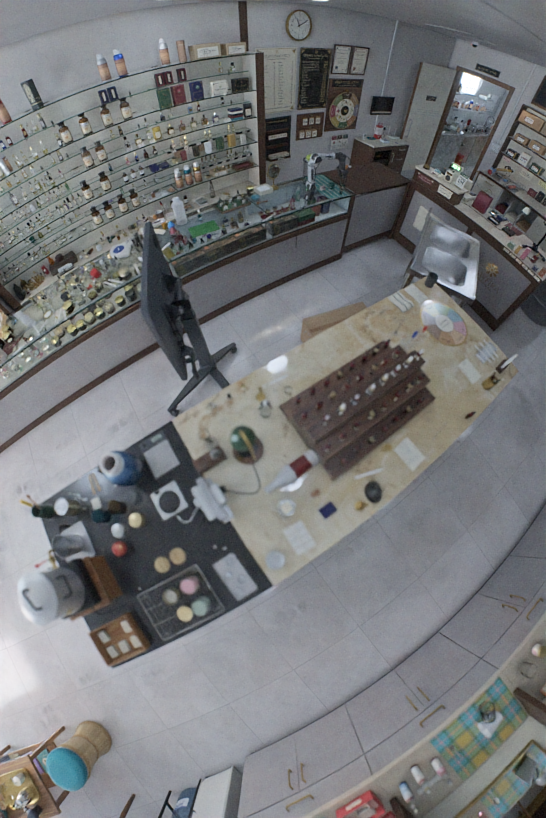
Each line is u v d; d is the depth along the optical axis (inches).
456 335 65.68
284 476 49.29
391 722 41.10
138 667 61.52
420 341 60.85
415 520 81.51
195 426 55.89
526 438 91.66
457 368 61.85
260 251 95.66
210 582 44.43
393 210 116.18
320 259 118.51
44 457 87.33
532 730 27.20
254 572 45.37
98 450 89.27
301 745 45.93
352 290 117.71
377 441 53.76
